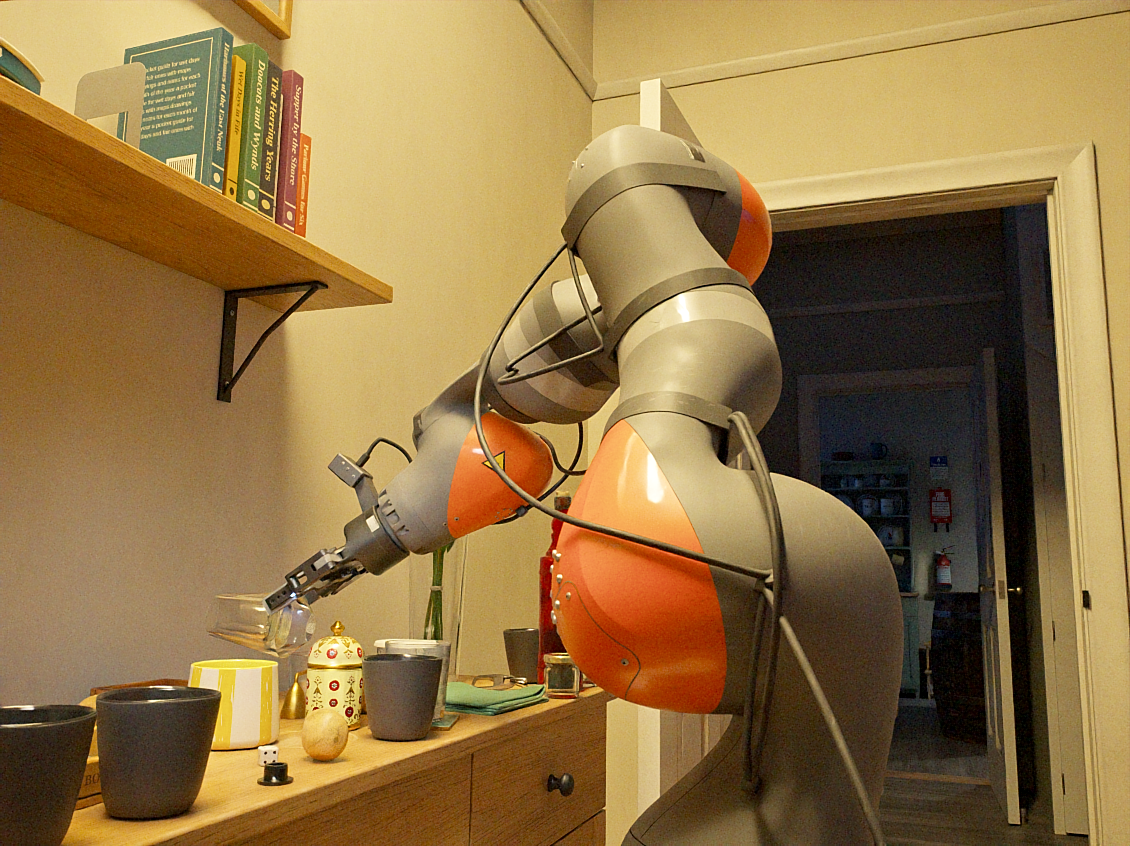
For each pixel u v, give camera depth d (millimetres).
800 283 5458
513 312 841
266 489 1449
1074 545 2377
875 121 2669
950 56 2623
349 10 1718
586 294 991
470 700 1255
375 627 1715
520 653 1562
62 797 598
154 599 1232
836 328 5347
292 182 1249
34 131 882
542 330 984
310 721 910
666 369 735
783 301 5477
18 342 1062
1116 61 2469
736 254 922
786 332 5443
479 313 2171
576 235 879
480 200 2201
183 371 1297
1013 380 4776
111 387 1181
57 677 1092
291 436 1511
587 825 1467
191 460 1304
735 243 913
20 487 1057
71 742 600
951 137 2588
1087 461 2342
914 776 4883
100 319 1169
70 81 1142
